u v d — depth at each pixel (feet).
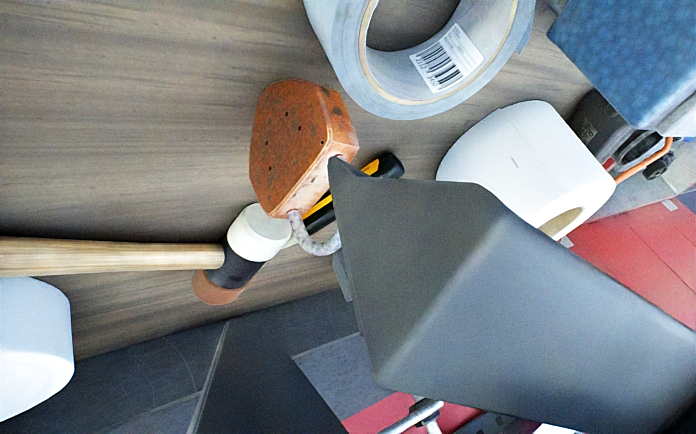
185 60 0.575
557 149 1.052
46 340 0.759
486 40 0.683
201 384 1.257
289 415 0.325
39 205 0.659
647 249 3.123
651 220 3.572
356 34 0.515
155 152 0.682
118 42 0.514
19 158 0.578
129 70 0.549
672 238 3.488
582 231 2.878
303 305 1.580
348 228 0.196
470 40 0.710
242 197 0.895
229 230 0.908
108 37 0.503
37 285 0.791
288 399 0.336
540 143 1.055
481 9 0.679
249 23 0.575
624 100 0.647
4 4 0.430
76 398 1.098
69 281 0.851
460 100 0.745
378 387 1.619
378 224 0.165
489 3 0.656
